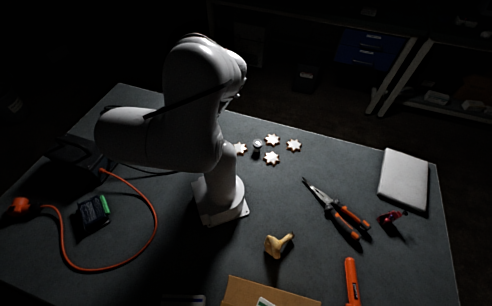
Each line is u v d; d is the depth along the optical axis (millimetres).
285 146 846
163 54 2519
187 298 531
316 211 705
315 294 579
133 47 2585
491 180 1686
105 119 296
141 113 299
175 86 262
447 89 1888
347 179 772
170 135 280
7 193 718
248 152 827
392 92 1815
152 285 583
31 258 613
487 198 1602
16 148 1762
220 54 317
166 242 644
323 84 2280
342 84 2286
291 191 742
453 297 582
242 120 917
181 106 266
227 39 2673
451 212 1537
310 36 2404
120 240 644
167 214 690
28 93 2117
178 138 279
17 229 656
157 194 726
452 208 1554
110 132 289
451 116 2059
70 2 2795
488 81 1759
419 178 757
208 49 274
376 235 667
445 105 1889
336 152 835
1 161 1693
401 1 1638
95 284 582
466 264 1354
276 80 2301
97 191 728
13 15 1730
